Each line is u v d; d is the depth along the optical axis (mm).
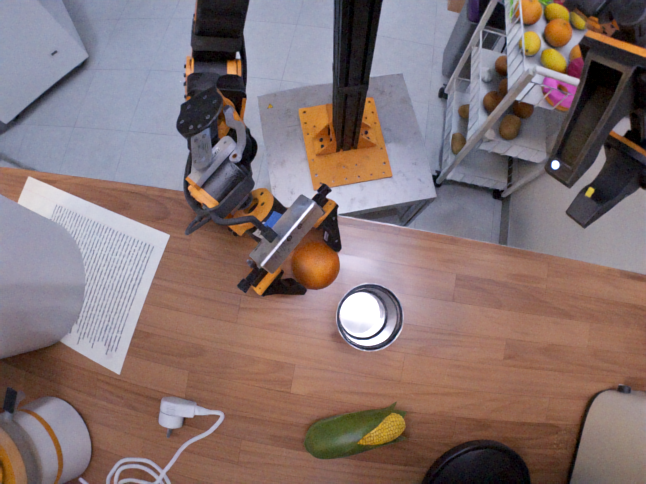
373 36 553
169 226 561
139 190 569
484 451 497
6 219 378
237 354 534
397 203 1004
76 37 1471
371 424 468
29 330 422
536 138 1115
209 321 540
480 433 515
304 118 1029
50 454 409
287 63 1584
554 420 516
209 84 438
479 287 547
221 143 380
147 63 1594
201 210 401
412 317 541
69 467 445
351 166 1008
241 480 506
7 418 379
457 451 493
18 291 381
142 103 1562
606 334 534
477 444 494
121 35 1624
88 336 536
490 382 526
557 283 547
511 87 800
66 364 529
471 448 491
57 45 1355
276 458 512
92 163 1523
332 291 547
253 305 544
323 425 477
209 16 402
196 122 399
